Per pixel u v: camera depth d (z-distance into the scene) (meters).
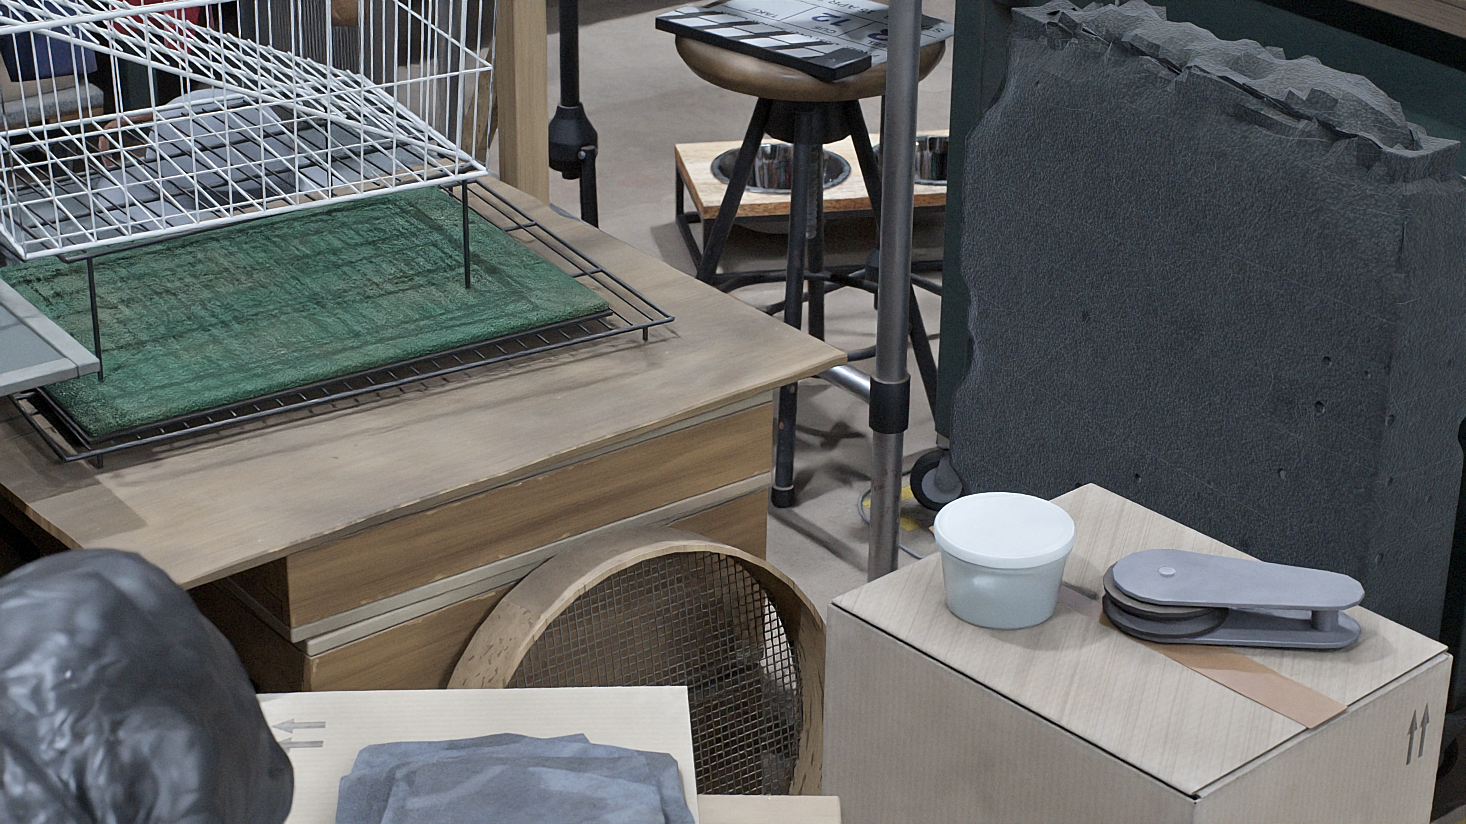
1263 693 2.271
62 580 1.487
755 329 2.719
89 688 1.434
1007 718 2.274
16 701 1.421
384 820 2.080
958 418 3.067
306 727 2.281
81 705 1.423
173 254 2.773
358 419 2.535
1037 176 2.861
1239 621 2.358
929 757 2.364
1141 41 2.736
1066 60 2.803
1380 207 2.527
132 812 1.399
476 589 2.510
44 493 2.401
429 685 2.514
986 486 3.058
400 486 2.420
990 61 3.225
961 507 2.390
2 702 1.419
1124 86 2.734
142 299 2.675
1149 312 2.780
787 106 3.454
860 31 3.429
